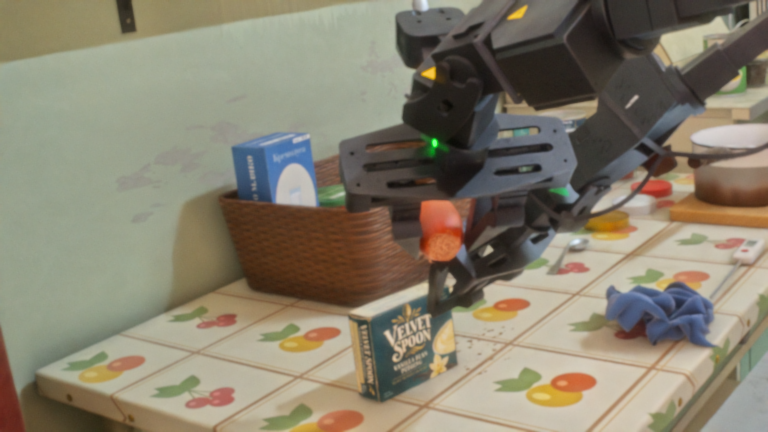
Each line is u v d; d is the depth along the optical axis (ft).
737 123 5.413
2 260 3.509
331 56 4.890
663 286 3.733
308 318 3.826
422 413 2.922
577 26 1.407
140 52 3.940
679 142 5.585
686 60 5.798
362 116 5.124
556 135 2.059
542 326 3.481
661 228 4.463
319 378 3.255
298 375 3.297
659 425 2.814
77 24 3.689
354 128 5.078
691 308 3.250
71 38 3.673
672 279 3.796
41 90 3.587
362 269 3.773
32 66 3.548
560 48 1.403
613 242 4.339
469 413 2.887
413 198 1.955
